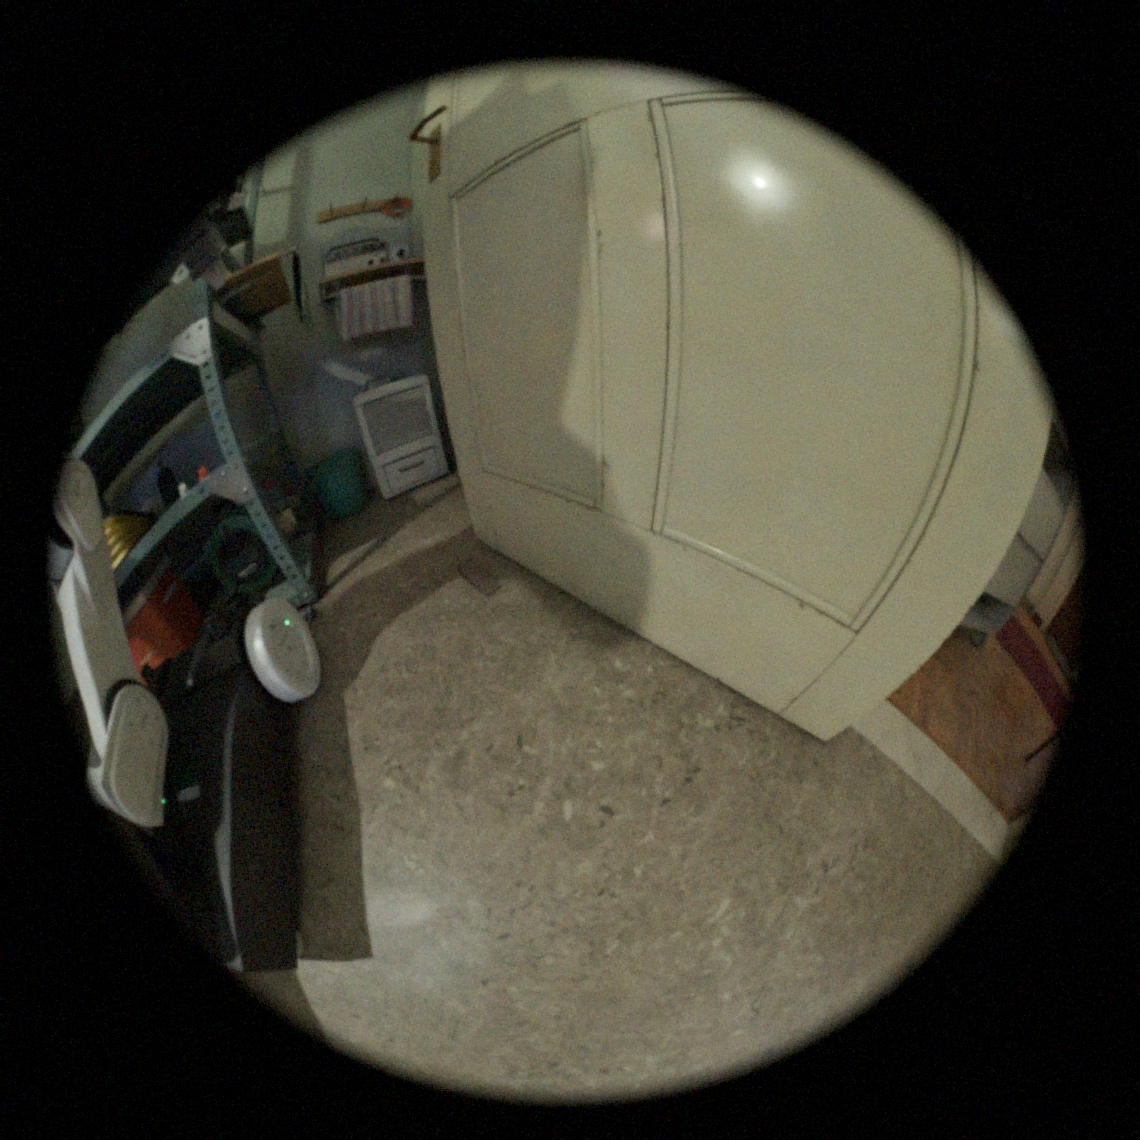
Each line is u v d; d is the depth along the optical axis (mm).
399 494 1079
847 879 136
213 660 246
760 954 104
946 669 308
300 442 837
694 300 177
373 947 120
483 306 322
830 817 227
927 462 105
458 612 586
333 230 320
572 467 415
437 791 329
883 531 169
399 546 785
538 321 293
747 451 240
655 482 330
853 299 80
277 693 322
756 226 86
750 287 136
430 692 451
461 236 238
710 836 264
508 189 149
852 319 93
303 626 459
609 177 101
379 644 526
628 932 179
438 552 747
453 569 690
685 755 358
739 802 291
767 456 228
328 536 890
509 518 597
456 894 218
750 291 139
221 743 174
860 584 209
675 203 104
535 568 636
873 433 138
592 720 413
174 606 346
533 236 202
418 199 379
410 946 140
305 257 337
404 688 455
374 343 822
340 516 960
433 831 283
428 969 116
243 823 123
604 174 99
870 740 288
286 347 561
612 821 300
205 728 178
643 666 476
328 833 243
